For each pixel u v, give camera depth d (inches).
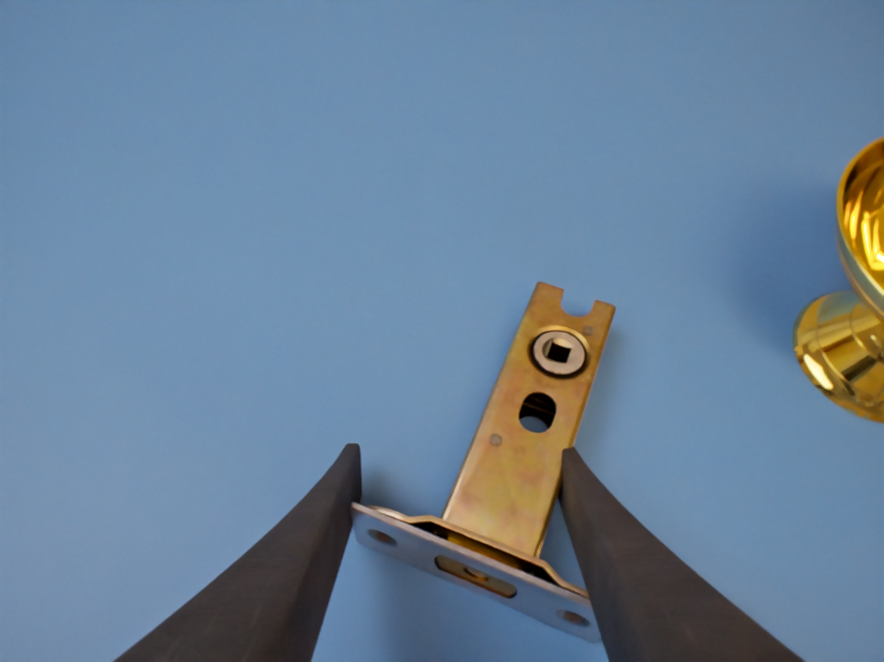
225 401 7.35
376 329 7.83
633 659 3.75
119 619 6.23
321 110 9.69
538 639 6.16
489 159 9.22
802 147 9.35
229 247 8.43
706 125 9.56
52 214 8.68
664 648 3.56
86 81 9.97
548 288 7.48
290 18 10.76
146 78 10.01
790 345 7.74
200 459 7.02
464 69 10.16
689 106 9.76
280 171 9.08
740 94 9.89
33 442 7.11
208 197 8.84
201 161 9.17
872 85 9.99
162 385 7.45
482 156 9.24
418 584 6.39
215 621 3.80
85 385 7.45
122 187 8.92
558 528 6.67
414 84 9.98
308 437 7.14
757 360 7.64
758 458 7.05
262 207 8.76
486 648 6.12
